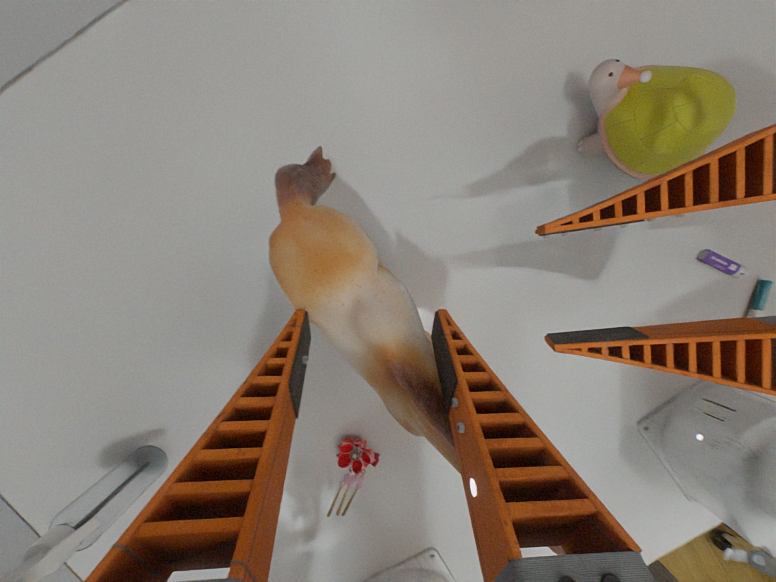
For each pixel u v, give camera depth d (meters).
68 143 0.332
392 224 0.353
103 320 0.358
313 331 0.367
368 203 0.349
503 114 0.341
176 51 0.323
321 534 0.404
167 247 0.349
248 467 0.095
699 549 1.282
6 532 0.371
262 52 0.326
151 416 0.375
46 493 0.384
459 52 0.331
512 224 0.357
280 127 0.336
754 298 0.373
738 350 0.149
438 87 0.335
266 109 0.333
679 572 1.294
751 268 0.373
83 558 0.398
